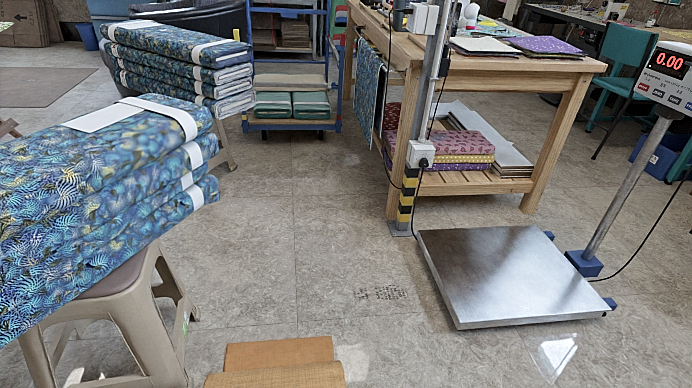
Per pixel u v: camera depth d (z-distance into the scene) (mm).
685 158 2248
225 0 2803
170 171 932
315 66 4067
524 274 1501
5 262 648
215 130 2605
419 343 1305
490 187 1873
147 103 982
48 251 711
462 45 1529
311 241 1711
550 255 1606
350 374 1196
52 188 681
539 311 1349
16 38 3937
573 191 2220
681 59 1135
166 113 938
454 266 1514
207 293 1429
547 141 1793
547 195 2165
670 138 2552
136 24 1780
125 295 870
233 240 1684
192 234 1700
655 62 1216
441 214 1946
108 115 912
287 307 1398
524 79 1572
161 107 966
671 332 1410
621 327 1416
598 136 2935
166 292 1299
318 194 2029
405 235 1778
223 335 1284
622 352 1325
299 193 2026
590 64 1523
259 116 2359
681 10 2860
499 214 1978
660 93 1201
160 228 980
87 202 764
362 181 2168
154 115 939
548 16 3431
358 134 2695
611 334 1386
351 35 2959
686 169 2307
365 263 1615
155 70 1715
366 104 1902
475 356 1277
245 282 1485
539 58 1538
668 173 2347
